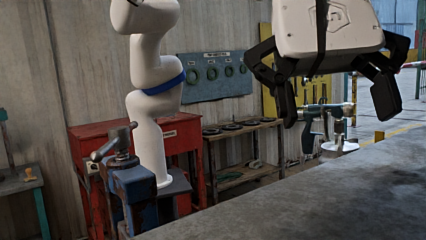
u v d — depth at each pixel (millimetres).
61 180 2170
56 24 2002
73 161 2141
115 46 2258
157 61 820
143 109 876
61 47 2035
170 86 871
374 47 276
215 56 2700
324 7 294
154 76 829
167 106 911
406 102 7057
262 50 308
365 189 223
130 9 609
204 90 2681
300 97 3399
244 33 2876
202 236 180
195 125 2021
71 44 2073
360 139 4352
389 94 272
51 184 2106
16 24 1881
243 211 206
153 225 411
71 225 2247
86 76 2176
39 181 1615
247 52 309
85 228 2291
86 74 2174
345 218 186
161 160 931
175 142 1953
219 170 2847
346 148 662
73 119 2132
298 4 298
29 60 1948
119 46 2278
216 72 2711
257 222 191
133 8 610
